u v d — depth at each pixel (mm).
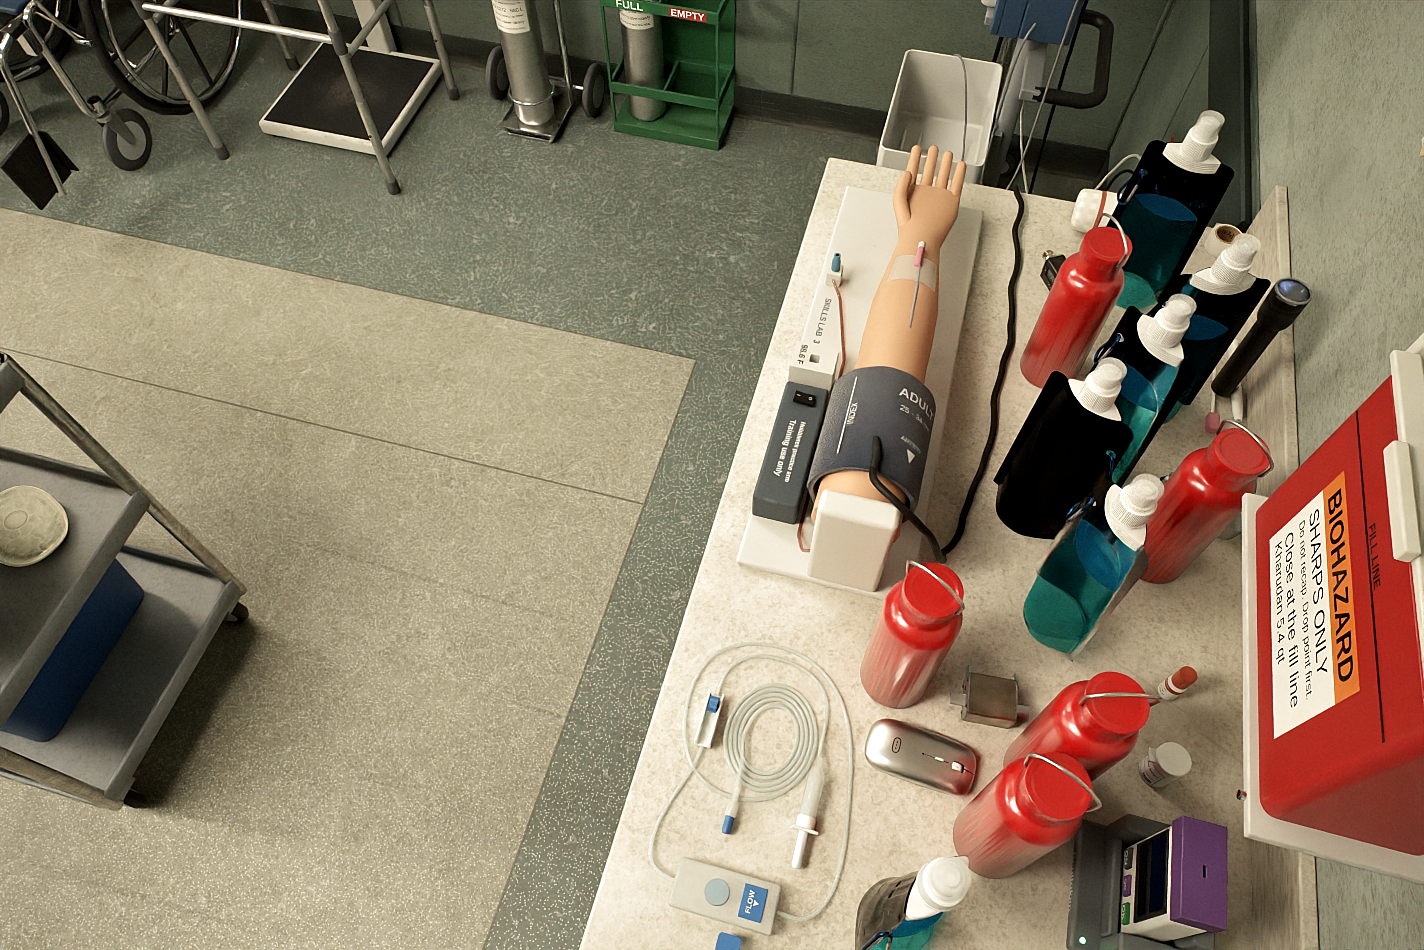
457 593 2070
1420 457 590
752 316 2467
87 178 2739
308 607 2054
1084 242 1049
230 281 2535
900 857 934
